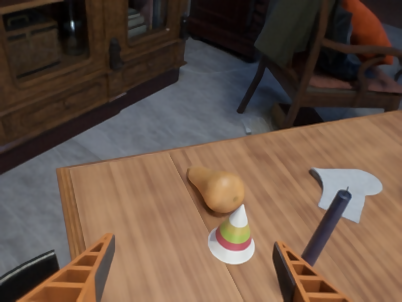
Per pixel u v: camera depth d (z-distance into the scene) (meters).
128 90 2.045
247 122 2.134
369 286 0.523
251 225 0.583
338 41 1.450
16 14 1.527
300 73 1.730
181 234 0.554
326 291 0.169
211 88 2.382
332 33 1.479
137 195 0.603
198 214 0.588
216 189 0.555
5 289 0.464
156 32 2.002
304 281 0.171
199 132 2.007
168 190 0.620
